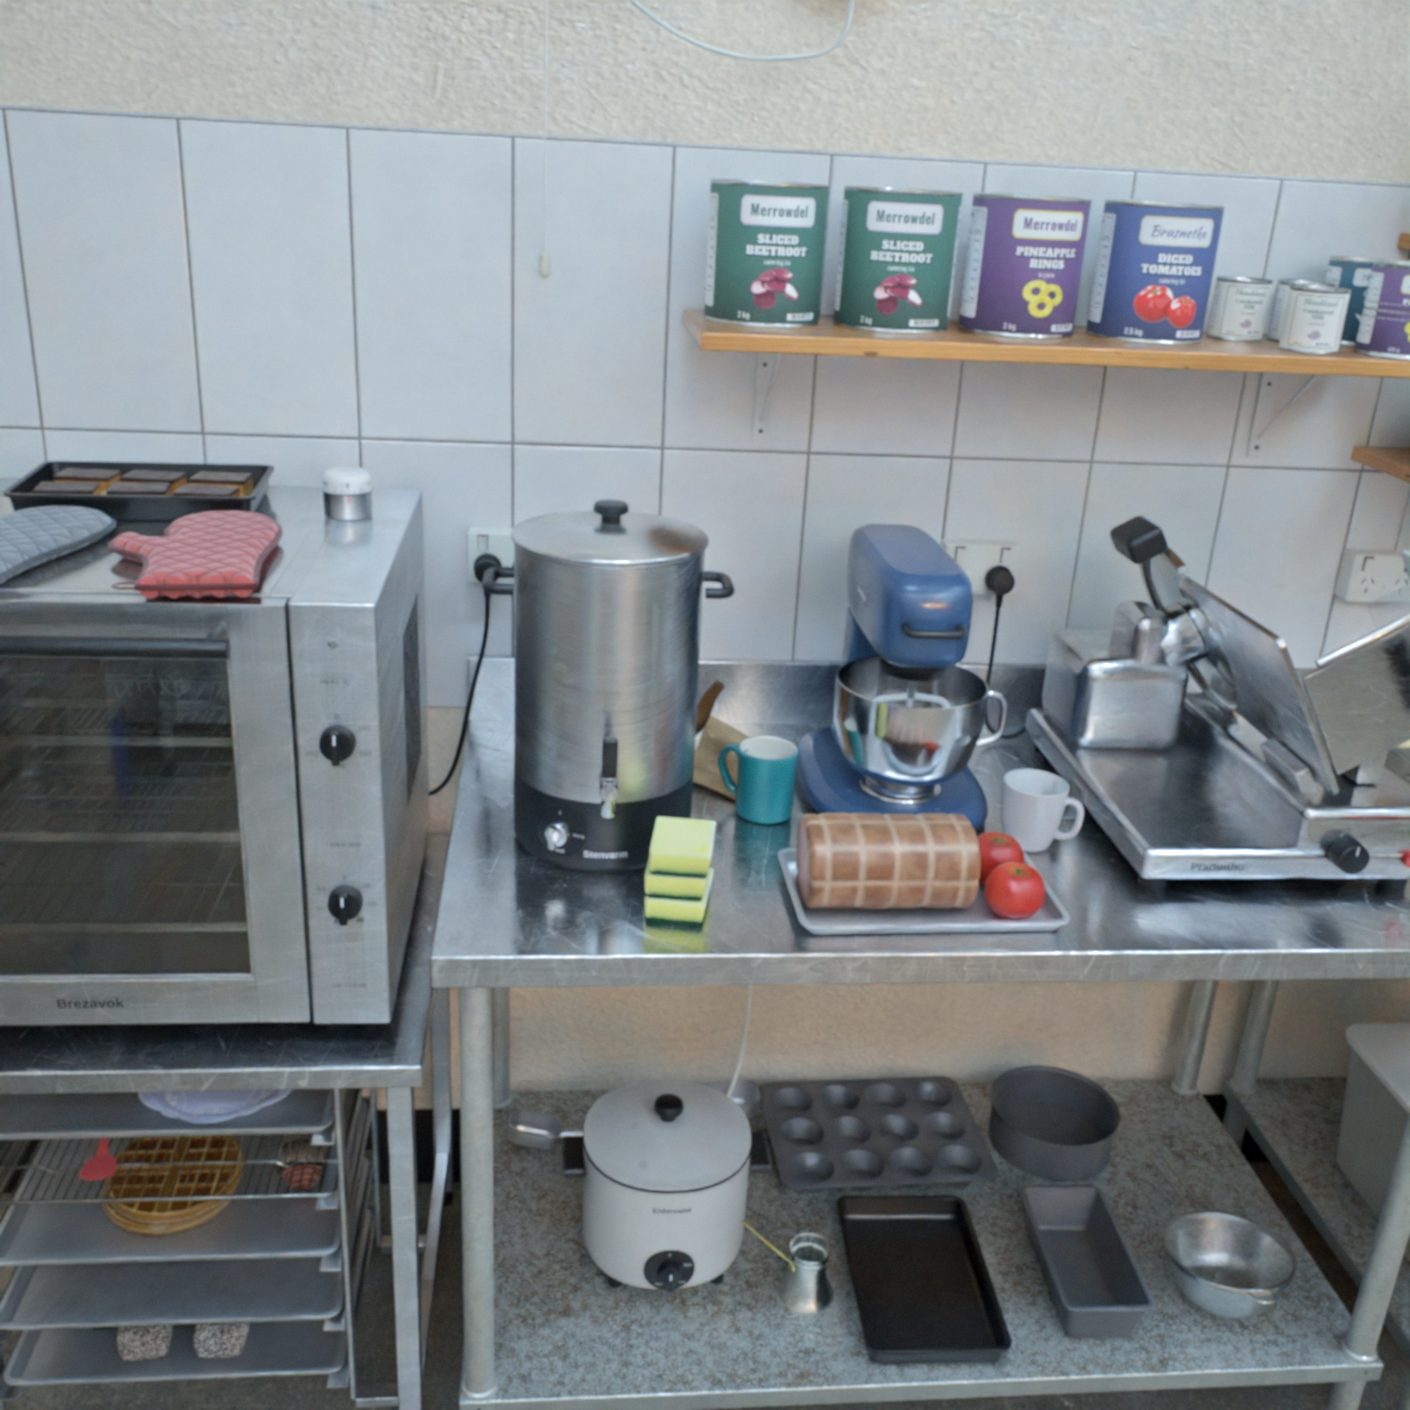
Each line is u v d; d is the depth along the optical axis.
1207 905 1.715
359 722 1.543
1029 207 1.785
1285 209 2.005
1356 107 1.969
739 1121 2.039
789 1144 2.249
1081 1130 2.367
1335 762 1.686
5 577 1.470
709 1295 1.985
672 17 1.843
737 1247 2.020
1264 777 1.815
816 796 1.886
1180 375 2.079
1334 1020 2.556
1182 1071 2.471
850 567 1.952
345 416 1.985
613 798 1.620
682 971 1.554
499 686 2.131
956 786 1.919
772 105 1.895
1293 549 2.200
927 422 2.069
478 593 2.098
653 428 2.033
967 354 1.767
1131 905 1.705
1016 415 2.078
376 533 1.759
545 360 1.983
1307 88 1.953
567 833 1.687
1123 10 1.893
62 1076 1.619
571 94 1.866
